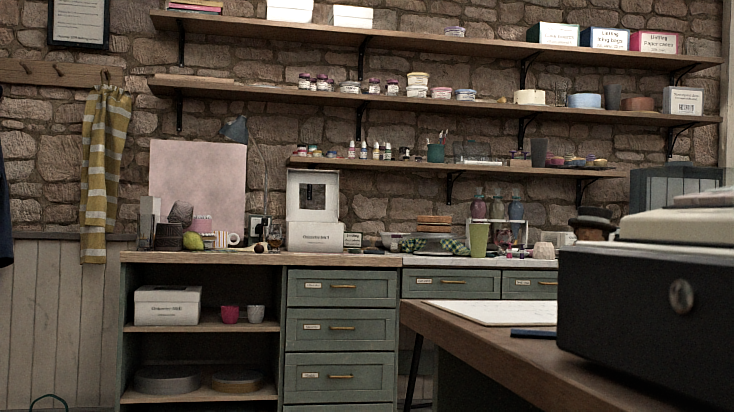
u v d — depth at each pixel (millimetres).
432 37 3191
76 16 3091
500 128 3531
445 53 3438
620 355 503
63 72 3084
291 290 2614
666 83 3716
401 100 3158
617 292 509
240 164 3111
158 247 2579
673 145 3670
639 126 3683
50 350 3045
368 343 2670
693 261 432
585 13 3622
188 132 3220
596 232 648
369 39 3196
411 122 3434
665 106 3553
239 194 3109
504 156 3531
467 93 3256
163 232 2579
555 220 3585
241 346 3162
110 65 3153
